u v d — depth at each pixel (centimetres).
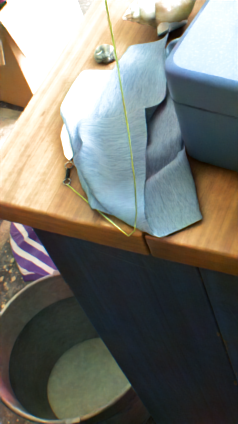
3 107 192.3
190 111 53.7
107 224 56.2
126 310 70.9
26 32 172.0
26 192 59.2
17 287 156.8
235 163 56.2
